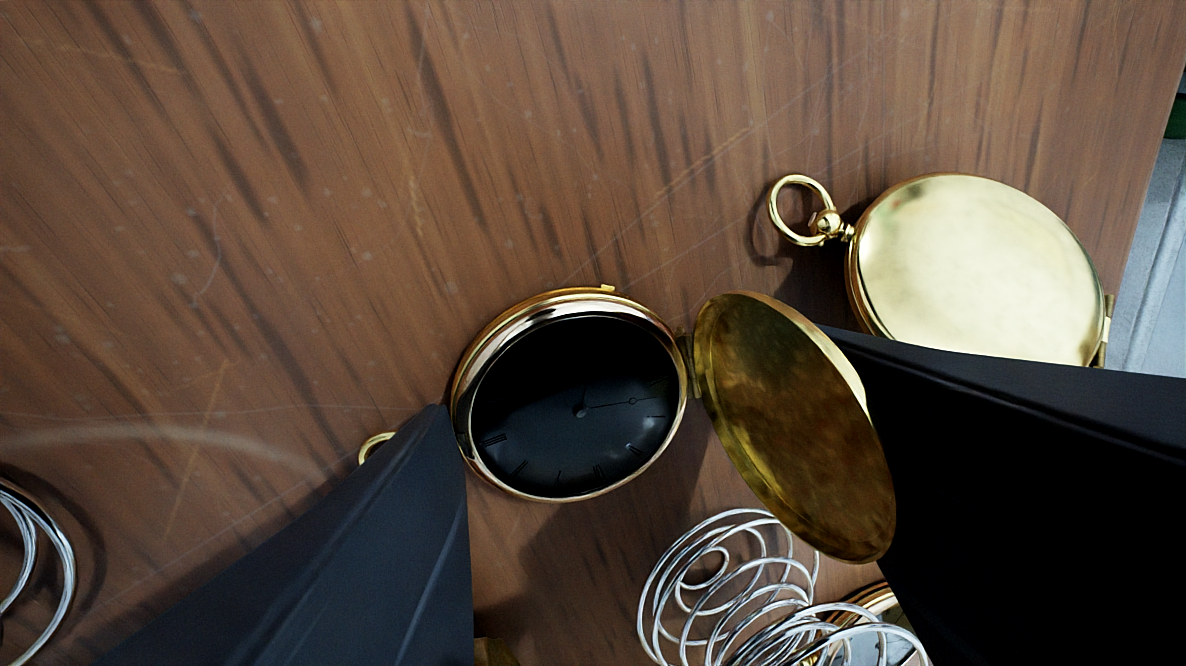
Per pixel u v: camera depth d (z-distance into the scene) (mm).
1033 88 97
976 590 52
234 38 58
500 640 98
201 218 64
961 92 92
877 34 83
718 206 86
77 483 72
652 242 85
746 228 89
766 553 127
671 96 76
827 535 75
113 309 65
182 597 83
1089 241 119
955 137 95
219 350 70
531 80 69
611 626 120
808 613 86
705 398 91
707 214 86
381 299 75
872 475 61
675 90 76
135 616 82
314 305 72
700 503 113
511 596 106
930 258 81
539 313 76
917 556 60
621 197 80
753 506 114
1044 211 86
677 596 116
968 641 55
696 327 83
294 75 61
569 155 75
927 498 56
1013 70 94
